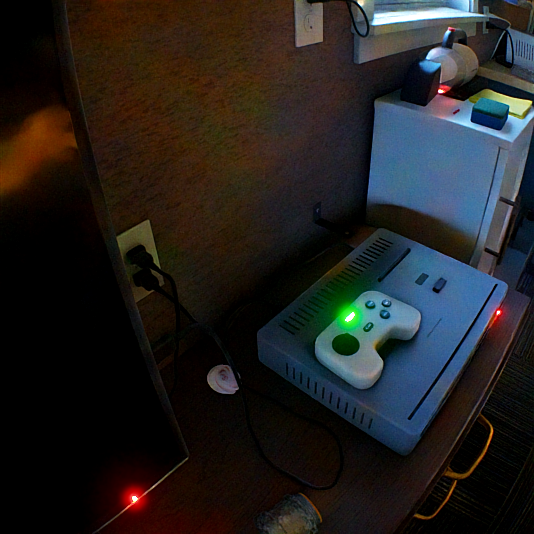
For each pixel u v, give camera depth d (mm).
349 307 576
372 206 1007
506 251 1202
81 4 373
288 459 499
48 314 247
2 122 181
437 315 591
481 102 762
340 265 688
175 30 475
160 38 466
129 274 577
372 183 974
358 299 587
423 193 891
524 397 1127
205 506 453
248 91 609
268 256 822
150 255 550
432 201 885
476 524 846
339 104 795
